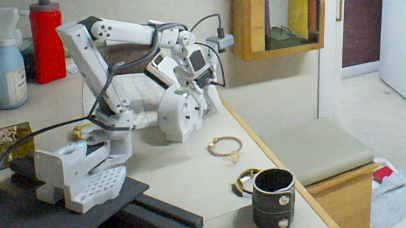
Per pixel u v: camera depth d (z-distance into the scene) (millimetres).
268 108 1820
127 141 612
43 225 512
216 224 584
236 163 734
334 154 1564
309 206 626
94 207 547
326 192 1507
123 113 597
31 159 671
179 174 698
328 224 589
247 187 668
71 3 1348
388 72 3445
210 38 717
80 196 544
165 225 525
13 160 660
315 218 600
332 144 1635
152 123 869
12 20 917
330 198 1522
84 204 532
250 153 767
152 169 711
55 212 536
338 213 1557
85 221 521
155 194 646
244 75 1730
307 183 1436
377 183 2110
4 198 569
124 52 1330
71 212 536
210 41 711
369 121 2810
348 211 1584
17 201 555
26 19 1289
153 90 1040
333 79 1980
